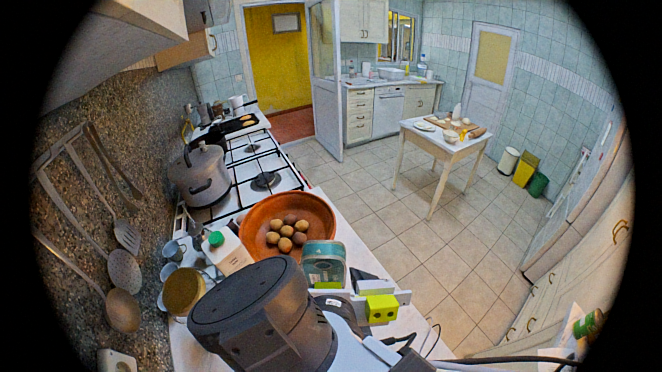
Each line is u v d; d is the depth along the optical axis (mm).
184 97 1273
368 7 1804
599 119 761
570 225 701
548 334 303
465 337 915
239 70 1934
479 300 1089
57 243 109
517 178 2005
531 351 322
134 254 314
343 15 1772
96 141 244
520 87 1665
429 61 2834
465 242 1499
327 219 583
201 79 1762
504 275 1186
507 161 2090
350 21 1853
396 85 2427
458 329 969
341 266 249
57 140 128
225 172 717
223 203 773
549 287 689
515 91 1760
